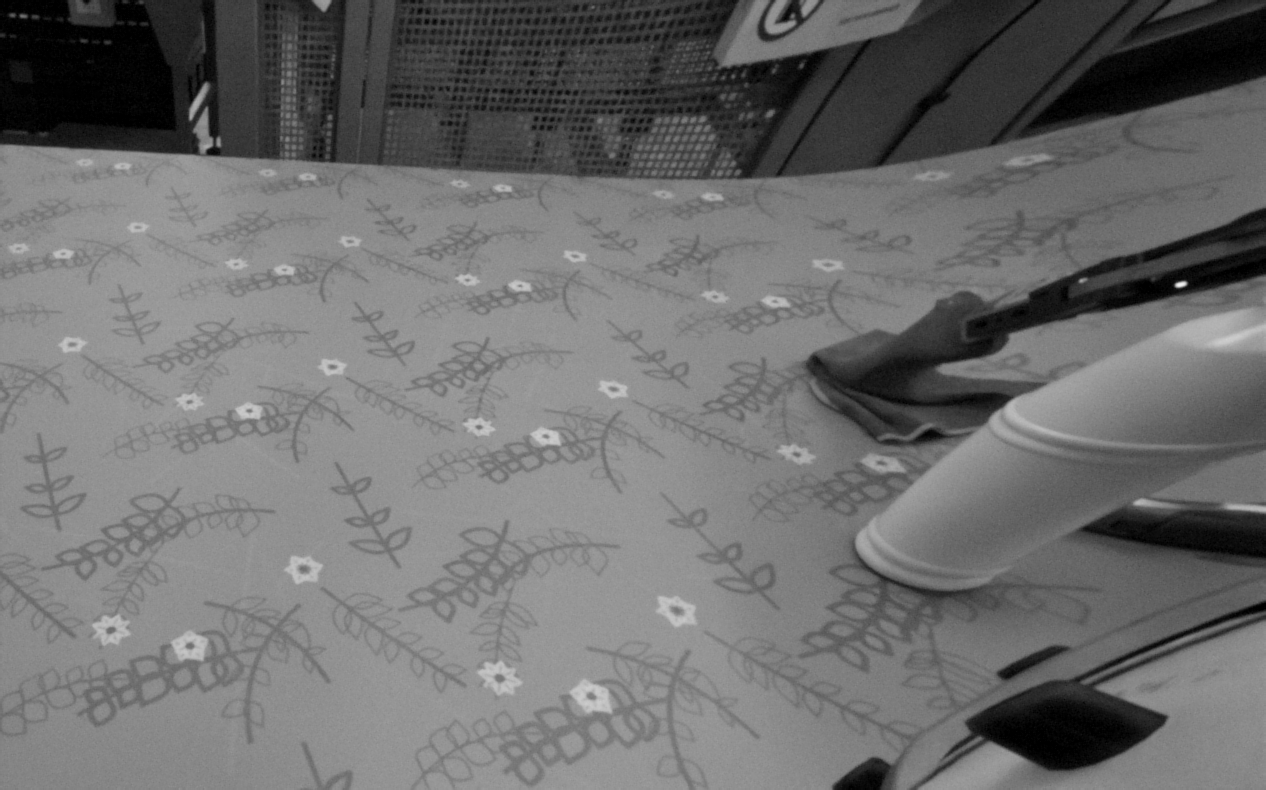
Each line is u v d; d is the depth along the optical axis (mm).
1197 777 74
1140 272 584
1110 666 124
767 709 512
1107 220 916
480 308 865
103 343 819
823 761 488
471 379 772
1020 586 586
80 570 599
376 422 725
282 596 580
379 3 1376
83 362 795
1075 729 80
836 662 538
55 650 547
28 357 801
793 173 1492
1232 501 639
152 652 545
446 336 826
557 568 598
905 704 517
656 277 912
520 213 1033
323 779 479
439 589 584
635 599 577
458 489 661
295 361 796
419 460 687
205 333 833
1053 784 81
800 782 478
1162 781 75
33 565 603
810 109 1425
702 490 659
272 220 1021
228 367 789
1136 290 594
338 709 513
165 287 900
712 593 581
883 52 1382
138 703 517
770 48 1318
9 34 2921
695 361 792
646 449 696
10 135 3126
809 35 1309
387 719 508
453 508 645
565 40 2062
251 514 641
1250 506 599
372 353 805
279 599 578
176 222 1017
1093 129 1052
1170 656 119
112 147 2888
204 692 522
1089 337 784
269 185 1098
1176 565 600
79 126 3040
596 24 1381
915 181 1038
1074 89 1728
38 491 661
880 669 535
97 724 506
